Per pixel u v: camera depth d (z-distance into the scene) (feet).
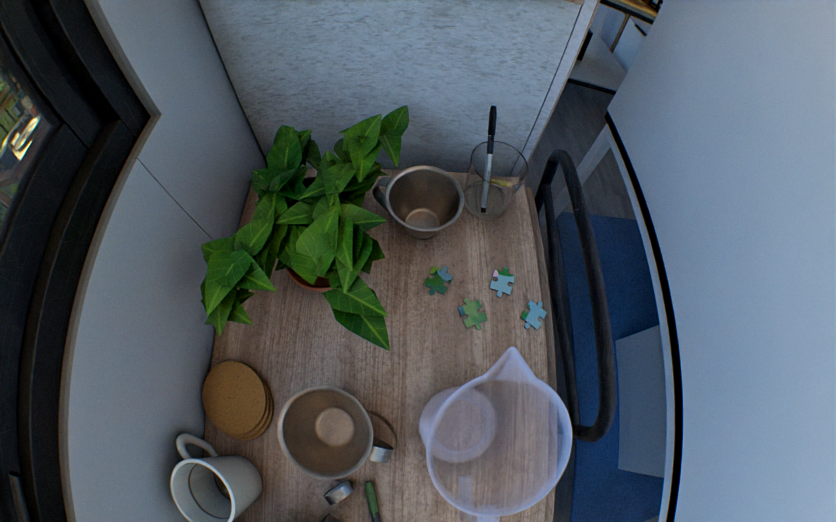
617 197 4.642
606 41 6.794
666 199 1.559
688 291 1.343
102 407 0.582
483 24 1.022
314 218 1.053
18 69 0.286
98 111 0.654
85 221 0.618
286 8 0.960
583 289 3.190
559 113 5.441
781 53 0.456
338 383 1.230
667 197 1.548
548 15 0.935
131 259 0.786
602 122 5.433
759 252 0.829
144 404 0.778
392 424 1.165
